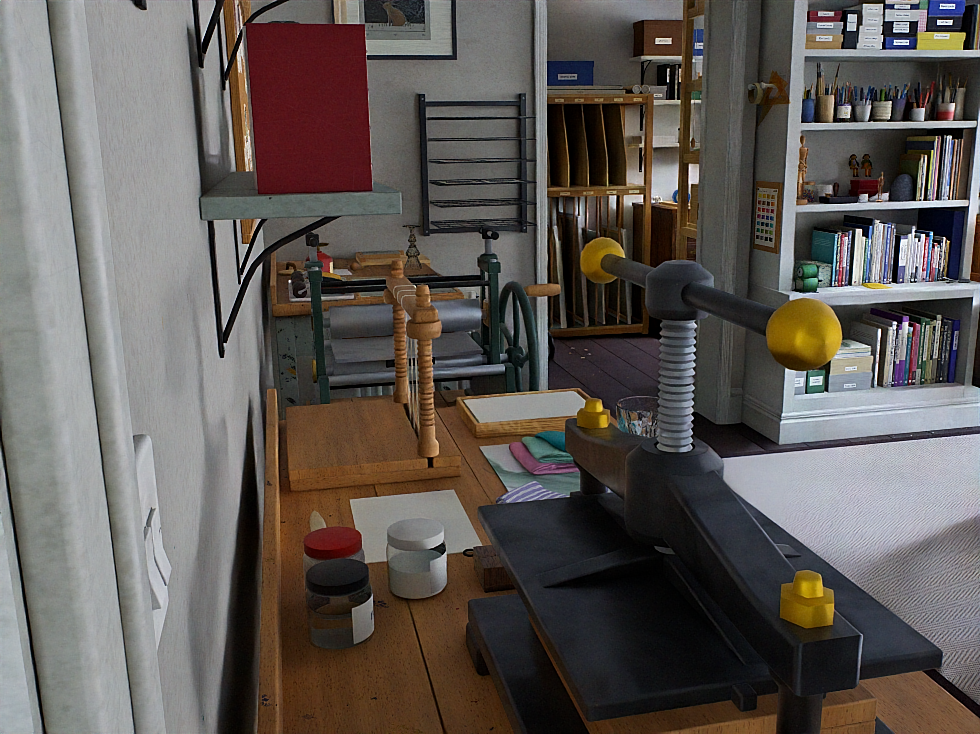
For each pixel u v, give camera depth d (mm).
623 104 6740
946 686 2390
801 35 3979
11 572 242
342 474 1365
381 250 4040
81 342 267
